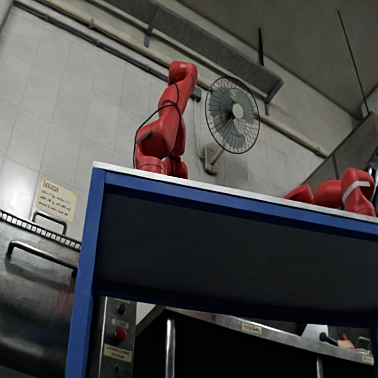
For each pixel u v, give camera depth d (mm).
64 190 2335
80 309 822
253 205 1048
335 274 1294
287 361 1931
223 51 3419
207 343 1785
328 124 4170
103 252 1226
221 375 2050
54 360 1436
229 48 3400
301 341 1769
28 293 1426
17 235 1495
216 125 2779
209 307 1372
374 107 4243
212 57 3460
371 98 4314
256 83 3623
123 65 3011
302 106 4046
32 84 2526
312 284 1333
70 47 2823
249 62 3483
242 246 1193
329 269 1274
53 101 2556
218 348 1820
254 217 1053
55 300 1468
